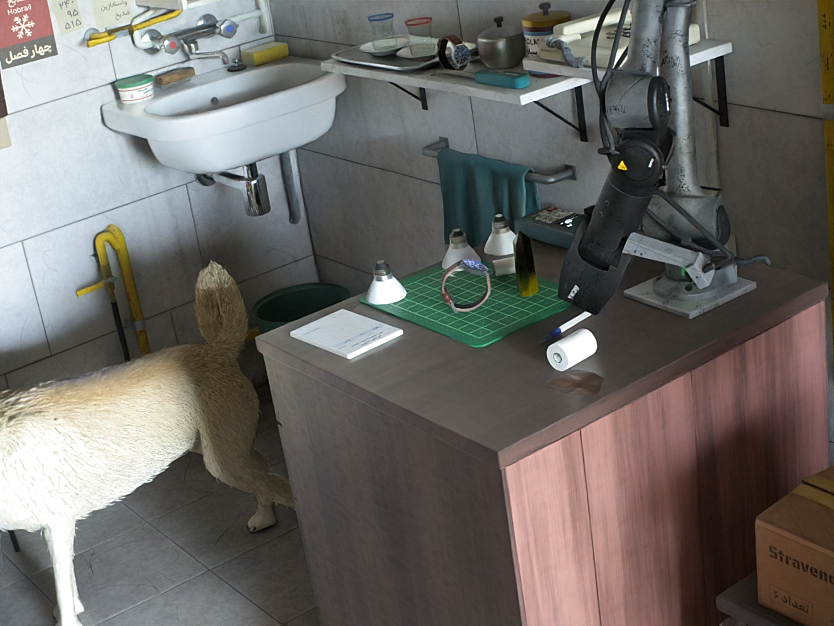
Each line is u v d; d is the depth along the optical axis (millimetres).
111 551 3027
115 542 3061
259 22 3453
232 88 3324
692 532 1976
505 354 1961
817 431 2103
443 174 2981
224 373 2729
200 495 3205
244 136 3068
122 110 3155
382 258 3441
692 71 2404
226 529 3048
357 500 2069
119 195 3337
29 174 3189
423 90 3054
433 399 1866
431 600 1991
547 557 1808
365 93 3250
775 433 2039
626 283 2130
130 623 2760
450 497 1847
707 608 2040
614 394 1808
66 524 2643
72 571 2794
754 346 1962
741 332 1934
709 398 1928
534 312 2072
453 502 1845
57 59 3163
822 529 1704
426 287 2223
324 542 2214
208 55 3229
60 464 2589
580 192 2759
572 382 1851
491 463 1729
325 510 2169
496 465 1721
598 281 1919
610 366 1879
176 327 3512
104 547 3047
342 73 2918
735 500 2018
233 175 3343
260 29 3448
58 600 2707
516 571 1782
